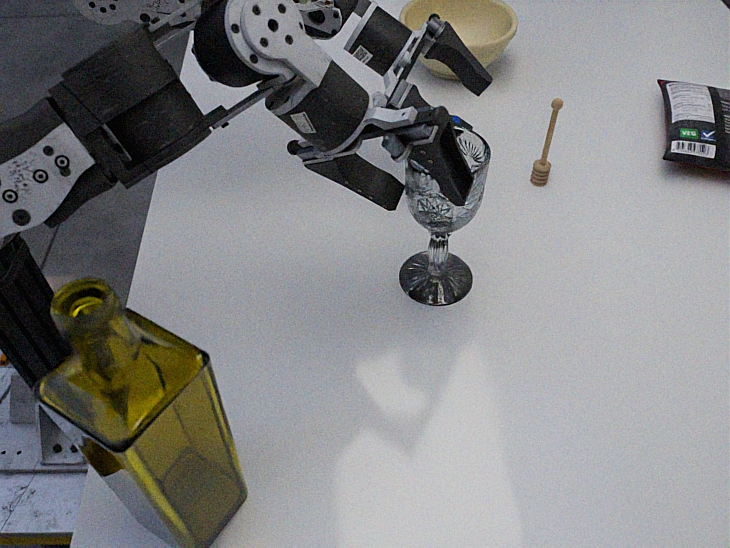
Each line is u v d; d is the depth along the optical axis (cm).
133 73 38.8
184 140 41.4
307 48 42.3
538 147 80.0
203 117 43.1
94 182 39.7
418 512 50.1
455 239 69.6
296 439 54.3
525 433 54.4
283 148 80.5
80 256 181.4
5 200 38.1
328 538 48.9
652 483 51.4
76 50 255.9
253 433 54.8
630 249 68.3
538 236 69.8
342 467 52.6
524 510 50.1
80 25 269.3
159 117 40.4
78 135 40.0
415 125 44.1
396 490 51.3
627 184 75.2
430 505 50.5
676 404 56.0
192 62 94.3
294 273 66.7
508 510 50.1
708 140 74.2
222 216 72.5
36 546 128.8
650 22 100.1
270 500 50.9
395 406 56.3
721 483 51.3
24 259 73.3
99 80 38.5
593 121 83.4
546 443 53.8
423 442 54.0
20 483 88.0
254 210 73.1
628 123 83.0
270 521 49.8
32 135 38.1
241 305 64.0
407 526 49.4
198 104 87.2
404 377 58.2
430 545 48.5
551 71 91.3
